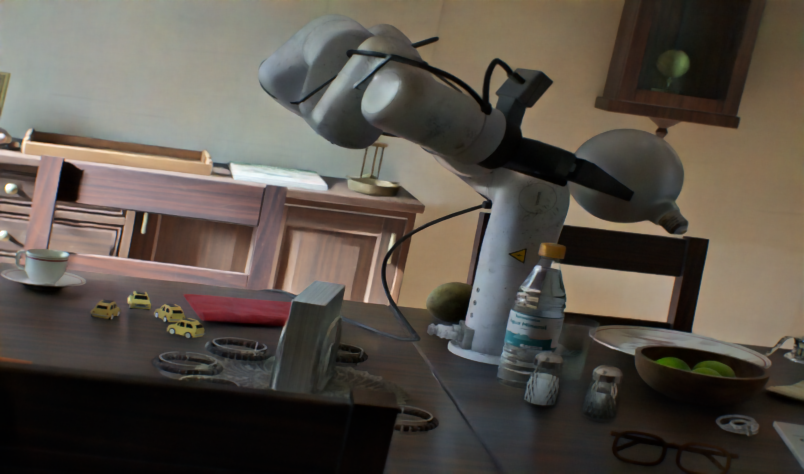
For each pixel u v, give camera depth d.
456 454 1.534
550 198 1.948
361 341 2.009
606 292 3.883
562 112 3.762
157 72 3.601
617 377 1.742
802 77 3.830
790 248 3.928
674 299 2.583
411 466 1.470
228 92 3.635
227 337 1.919
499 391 1.835
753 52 3.798
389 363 1.902
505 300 1.981
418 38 3.671
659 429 1.759
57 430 1.142
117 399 1.138
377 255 3.395
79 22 3.551
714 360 2.008
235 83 3.633
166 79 3.608
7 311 1.889
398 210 3.361
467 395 1.792
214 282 2.463
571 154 1.520
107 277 2.199
